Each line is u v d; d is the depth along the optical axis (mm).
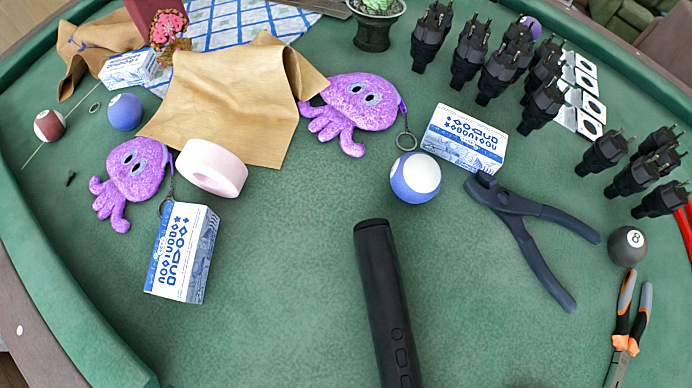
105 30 332
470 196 291
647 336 216
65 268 209
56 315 180
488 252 265
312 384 213
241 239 266
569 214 272
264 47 256
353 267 258
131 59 331
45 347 165
